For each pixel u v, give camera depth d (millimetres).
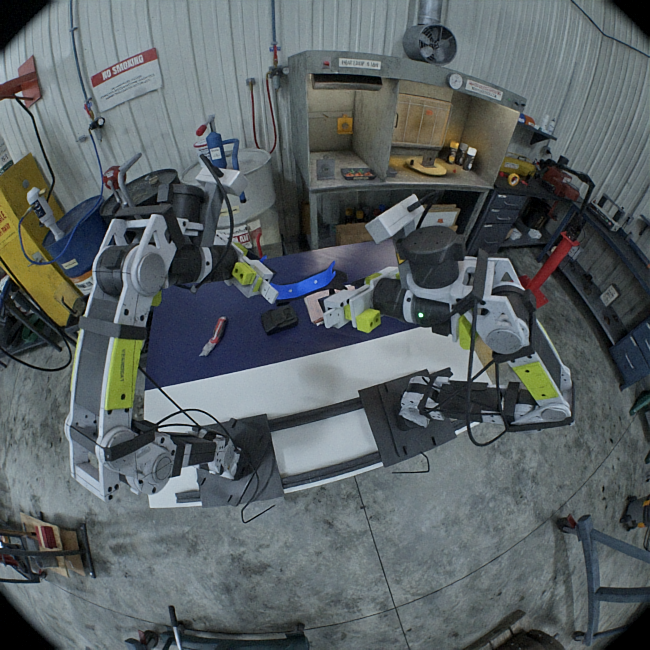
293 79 1011
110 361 174
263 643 550
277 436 639
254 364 758
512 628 481
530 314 253
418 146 1600
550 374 248
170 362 746
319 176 1356
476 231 1938
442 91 1243
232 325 836
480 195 1606
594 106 1133
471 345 221
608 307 1814
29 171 736
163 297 905
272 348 791
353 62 738
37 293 1224
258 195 1319
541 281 1895
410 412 516
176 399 678
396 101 938
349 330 835
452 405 432
